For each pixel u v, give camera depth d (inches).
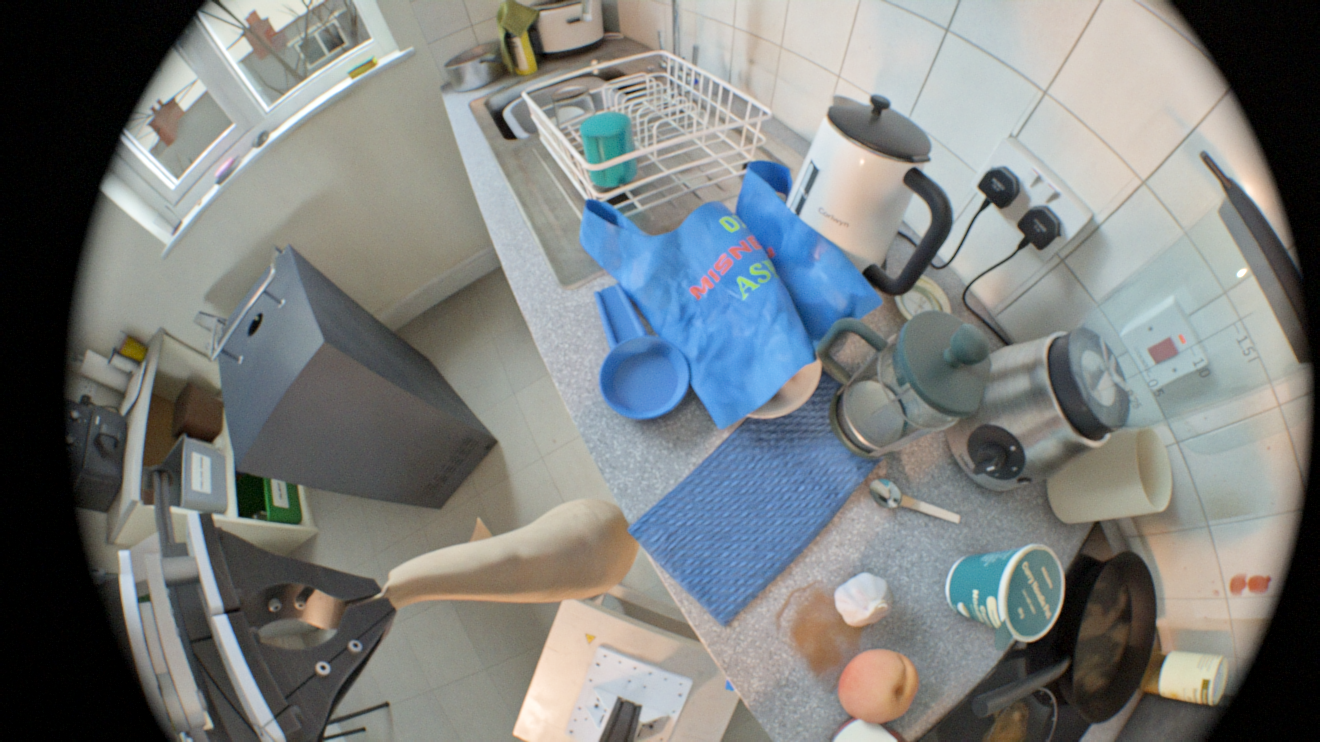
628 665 25.84
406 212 43.50
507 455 51.19
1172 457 9.26
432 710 36.45
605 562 13.19
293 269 23.87
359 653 3.13
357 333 29.68
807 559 13.83
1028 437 10.67
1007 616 8.90
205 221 20.29
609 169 18.96
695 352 16.05
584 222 18.18
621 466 15.23
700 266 16.76
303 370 19.91
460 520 47.56
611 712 21.82
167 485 2.15
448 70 26.57
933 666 11.79
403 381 32.74
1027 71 8.56
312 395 21.62
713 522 14.33
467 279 61.64
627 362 16.65
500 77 30.28
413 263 51.59
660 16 26.54
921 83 13.63
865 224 13.73
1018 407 10.93
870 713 9.18
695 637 42.63
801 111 22.38
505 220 20.56
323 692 2.24
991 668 11.39
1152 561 10.84
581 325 17.63
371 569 43.85
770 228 17.70
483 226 54.97
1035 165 10.51
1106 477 10.52
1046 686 10.36
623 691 24.97
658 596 44.62
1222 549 6.15
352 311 33.45
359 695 35.50
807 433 15.58
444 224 49.75
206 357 30.79
